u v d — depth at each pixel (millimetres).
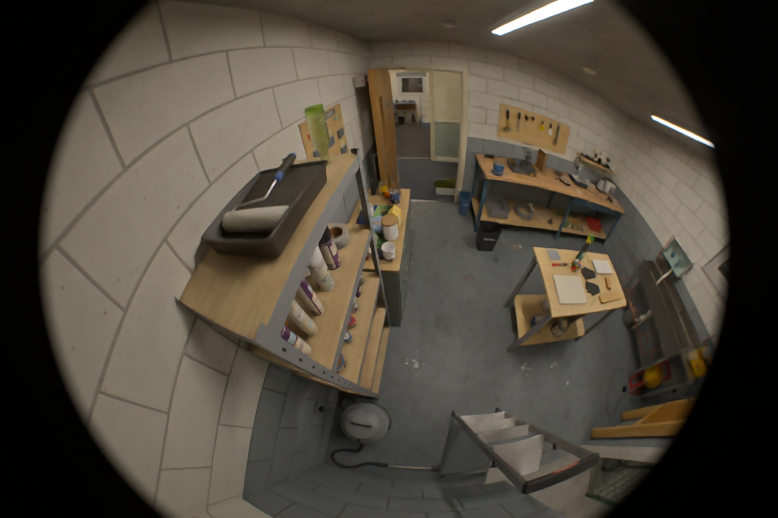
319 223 486
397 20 715
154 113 154
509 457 467
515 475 257
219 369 452
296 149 873
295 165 579
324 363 587
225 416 395
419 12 550
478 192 2910
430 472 941
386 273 1349
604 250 2152
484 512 274
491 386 1433
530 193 2663
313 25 584
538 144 2021
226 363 493
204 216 440
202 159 384
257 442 492
